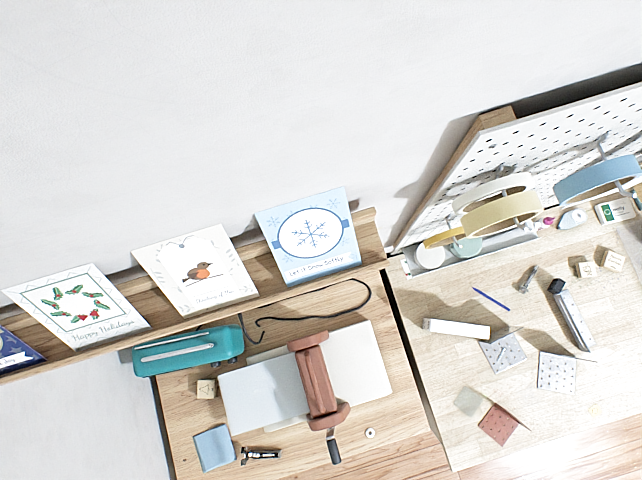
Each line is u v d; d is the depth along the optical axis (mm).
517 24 249
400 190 558
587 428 1132
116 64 184
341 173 418
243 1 171
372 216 530
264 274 555
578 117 388
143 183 306
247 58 206
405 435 1146
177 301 524
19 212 292
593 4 253
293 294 538
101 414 966
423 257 970
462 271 1223
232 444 1158
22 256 376
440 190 516
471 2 216
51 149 231
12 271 407
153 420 1178
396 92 287
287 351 1156
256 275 556
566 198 515
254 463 1147
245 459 1122
